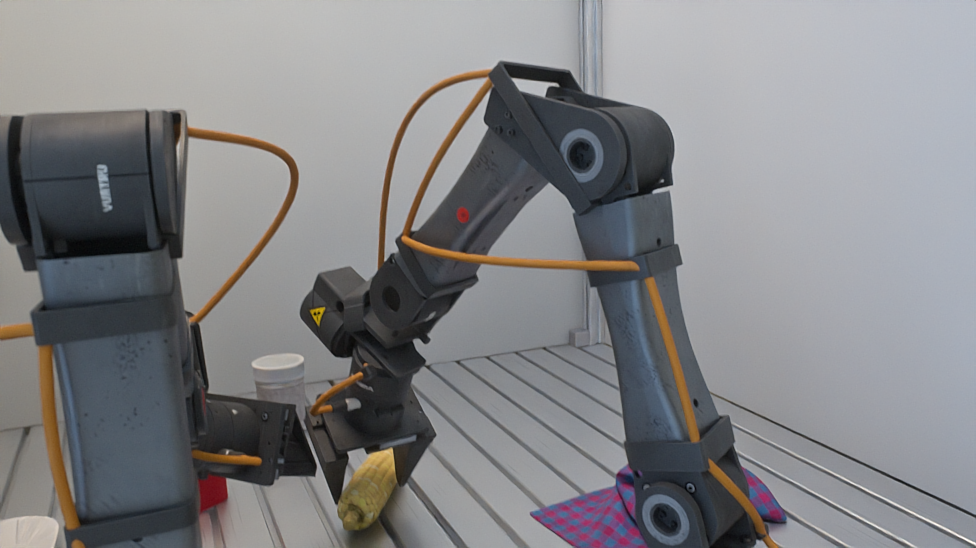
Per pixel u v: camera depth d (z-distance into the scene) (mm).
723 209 1205
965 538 832
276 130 1300
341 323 823
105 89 1200
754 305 1165
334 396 882
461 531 884
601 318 1547
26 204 418
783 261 1103
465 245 709
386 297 787
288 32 1284
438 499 958
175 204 465
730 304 1212
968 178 845
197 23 1232
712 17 1182
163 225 427
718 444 605
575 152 607
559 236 1520
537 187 688
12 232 405
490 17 1404
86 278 417
